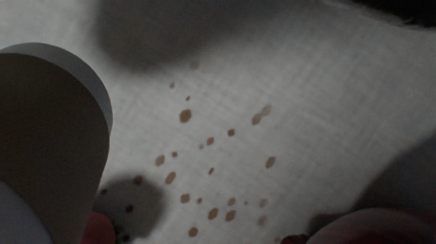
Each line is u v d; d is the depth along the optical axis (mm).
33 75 223
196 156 297
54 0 284
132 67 289
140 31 285
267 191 300
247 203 301
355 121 291
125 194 302
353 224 260
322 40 284
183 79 290
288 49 285
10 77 218
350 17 281
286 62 286
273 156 296
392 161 295
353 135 293
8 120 200
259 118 292
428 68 285
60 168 203
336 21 282
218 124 294
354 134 293
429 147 293
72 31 286
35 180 191
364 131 292
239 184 299
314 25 282
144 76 290
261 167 297
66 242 196
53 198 194
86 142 221
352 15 281
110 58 289
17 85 215
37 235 184
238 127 294
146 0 282
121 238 295
